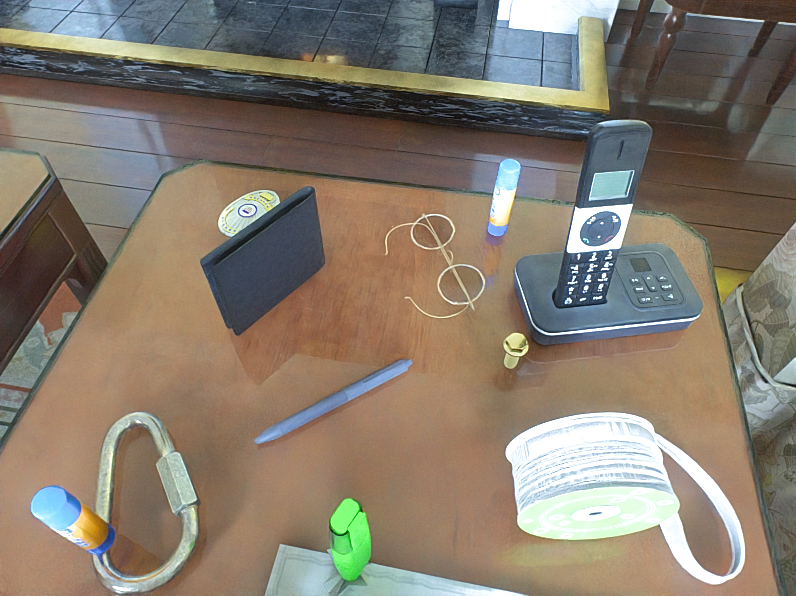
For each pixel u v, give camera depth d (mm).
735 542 407
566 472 350
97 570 386
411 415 476
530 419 475
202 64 1420
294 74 1398
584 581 401
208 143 1369
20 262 629
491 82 1380
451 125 1427
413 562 408
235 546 413
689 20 1746
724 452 459
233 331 524
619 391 491
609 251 464
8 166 656
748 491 441
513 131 1410
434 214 590
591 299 496
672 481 445
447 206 625
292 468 448
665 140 1395
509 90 1361
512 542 417
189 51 1447
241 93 1463
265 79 1426
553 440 363
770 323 749
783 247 741
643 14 1612
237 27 1662
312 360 506
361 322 531
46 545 412
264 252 477
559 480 349
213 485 439
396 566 406
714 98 1503
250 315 510
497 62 1567
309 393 487
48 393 484
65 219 686
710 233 1209
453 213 618
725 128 1427
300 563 400
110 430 444
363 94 1411
